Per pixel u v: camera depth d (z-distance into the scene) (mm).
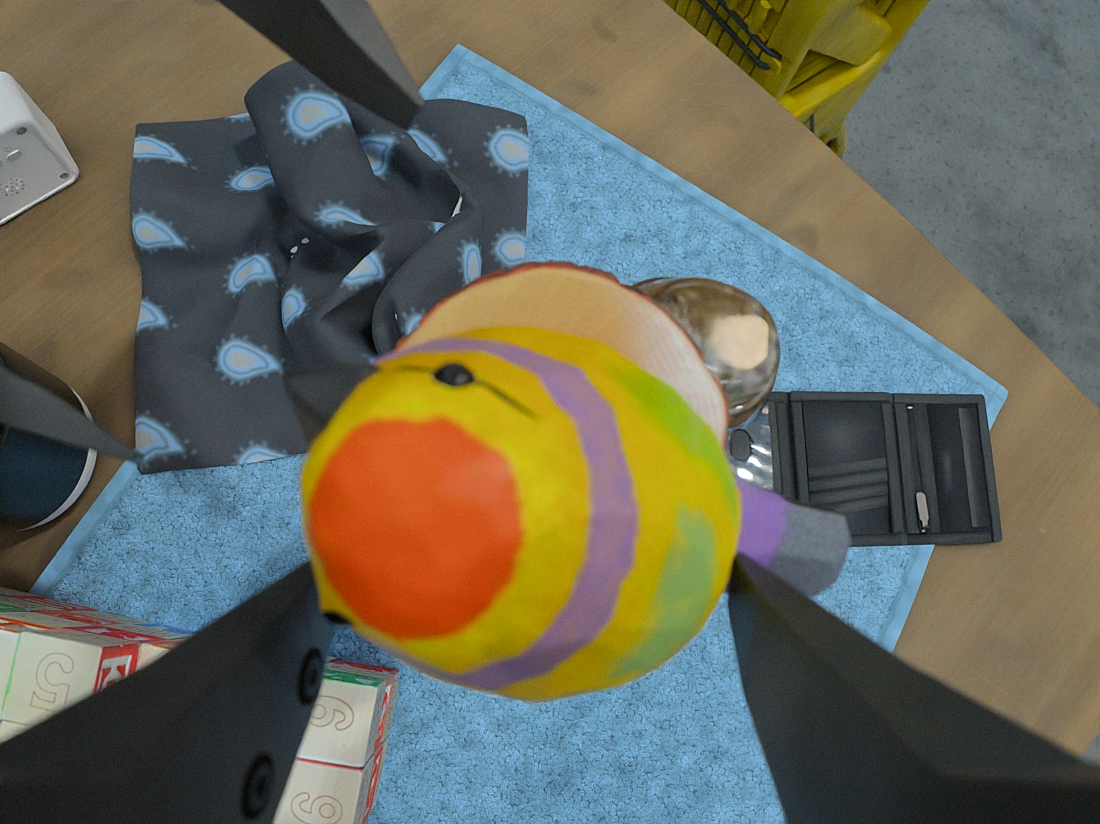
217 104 438
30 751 70
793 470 413
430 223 385
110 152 426
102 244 414
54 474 340
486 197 433
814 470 410
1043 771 65
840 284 442
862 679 86
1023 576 416
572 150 446
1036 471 431
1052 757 71
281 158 380
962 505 415
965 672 402
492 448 82
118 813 67
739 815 372
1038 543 421
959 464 421
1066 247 1374
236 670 89
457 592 82
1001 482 428
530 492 83
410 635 86
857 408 420
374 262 356
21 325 400
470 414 84
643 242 436
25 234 411
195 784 80
